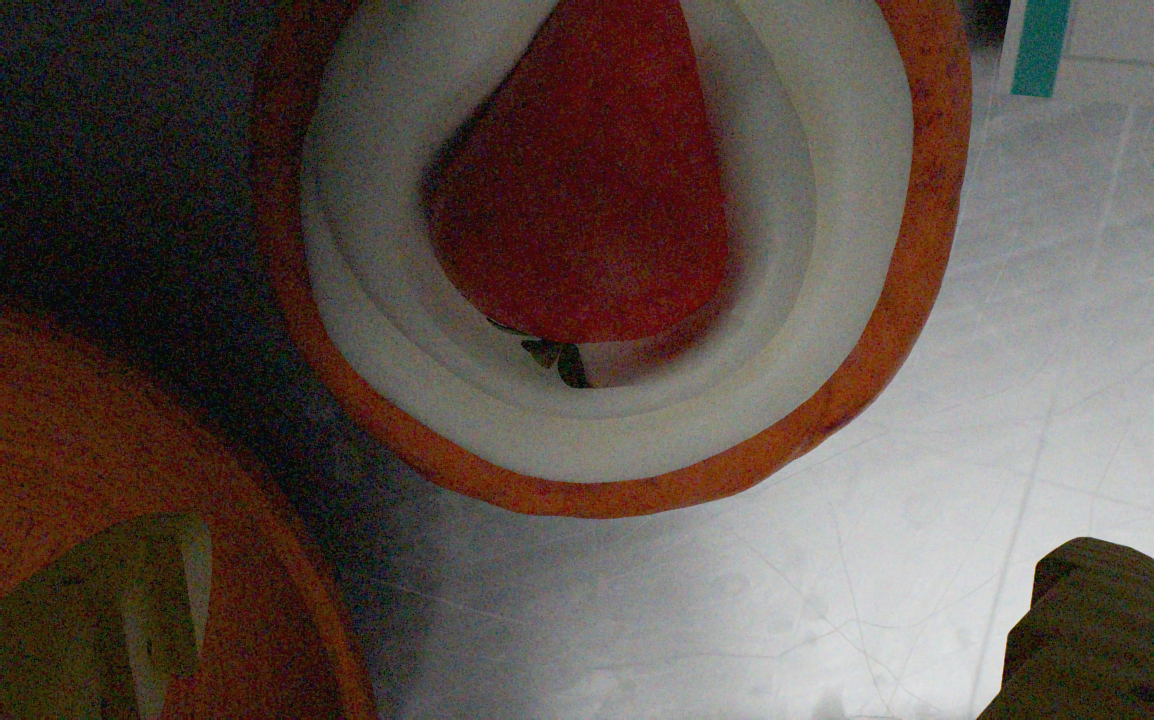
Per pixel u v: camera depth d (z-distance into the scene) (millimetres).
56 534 253
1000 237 231
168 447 228
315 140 180
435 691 259
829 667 250
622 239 163
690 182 166
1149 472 236
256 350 250
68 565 126
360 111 174
